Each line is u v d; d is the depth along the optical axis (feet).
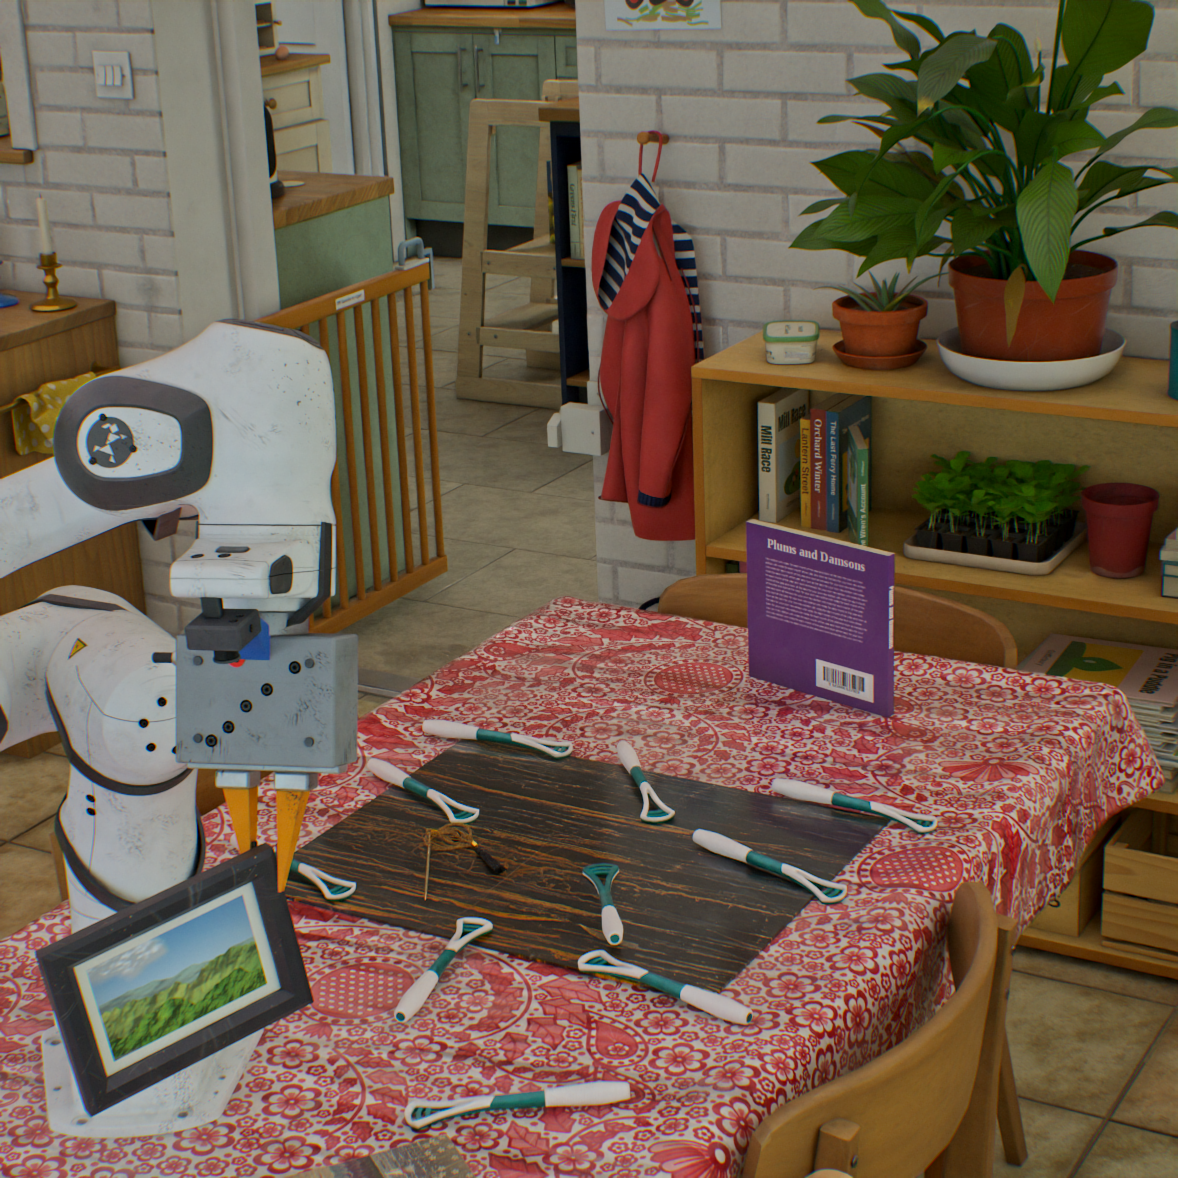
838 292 12.182
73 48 14.274
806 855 7.405
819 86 11.874
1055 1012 11.217
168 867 6.189
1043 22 11.199
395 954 6.915
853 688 8.531
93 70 14.249
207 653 4.912
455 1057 6.350
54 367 14.332
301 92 24.639
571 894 7.214
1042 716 8.389
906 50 10.688
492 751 8.283
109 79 14.126
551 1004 6.600
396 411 16.401
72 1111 6.112
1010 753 8.083
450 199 28.525
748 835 7.558
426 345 16.596
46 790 14.156
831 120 10.546
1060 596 11.040
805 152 12.030
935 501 11.589
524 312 22.892
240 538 4.812
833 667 8.571
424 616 16.800
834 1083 5.923
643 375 12.497
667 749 8.263
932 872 7.230
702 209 12.433
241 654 4.874
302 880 7.378
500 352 24.229
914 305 11.625
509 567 17.745
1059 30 10.064
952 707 8.522
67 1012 4.739
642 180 12.248
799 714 8.516
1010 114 10.627
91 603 6.141
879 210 10.697
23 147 14.654
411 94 28.305
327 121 24.958
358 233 16.676
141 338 14.719
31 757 14.629
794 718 8.483
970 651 9.118
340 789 8.050
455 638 16.348
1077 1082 10.625
